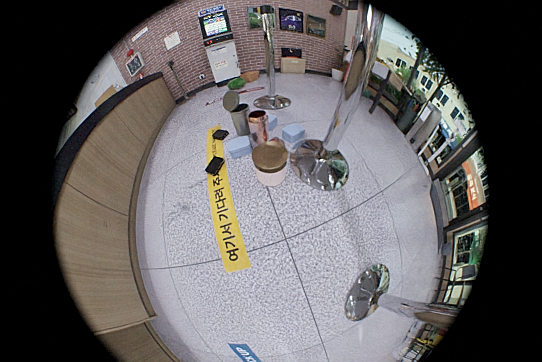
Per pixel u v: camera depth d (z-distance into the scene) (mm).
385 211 404
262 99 689
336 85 1055
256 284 356
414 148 562
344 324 245
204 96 1002
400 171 478
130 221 405
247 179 493
